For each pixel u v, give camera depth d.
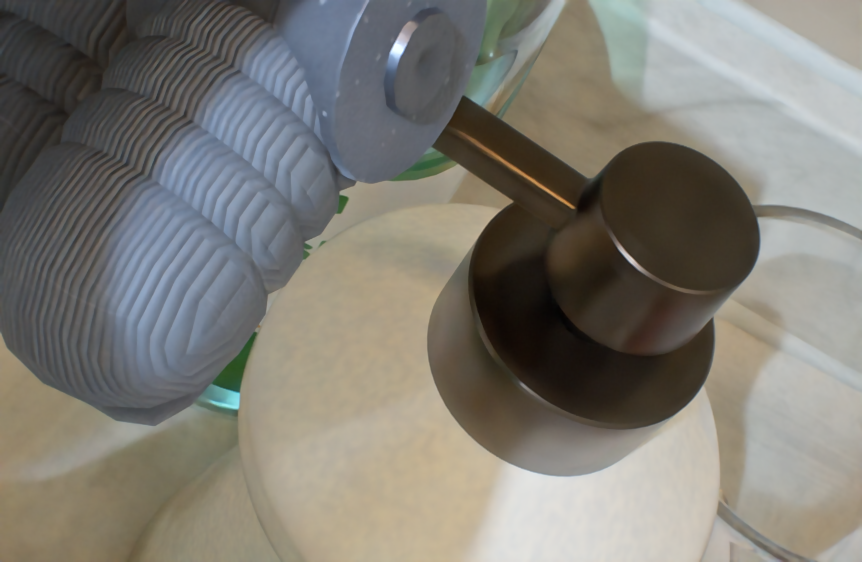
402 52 0.070
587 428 0.154
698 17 0.313
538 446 0.160
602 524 0.172
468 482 0.167
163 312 0.065
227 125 0.067
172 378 0.068
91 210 0.065
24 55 0.078
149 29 0.071
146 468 0.297
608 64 0.322
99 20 0.079
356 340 0.176
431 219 0.195
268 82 0.068
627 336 0.147
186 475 0.299
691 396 0.159
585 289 0.145
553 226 0.149
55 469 0.291
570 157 0.350
